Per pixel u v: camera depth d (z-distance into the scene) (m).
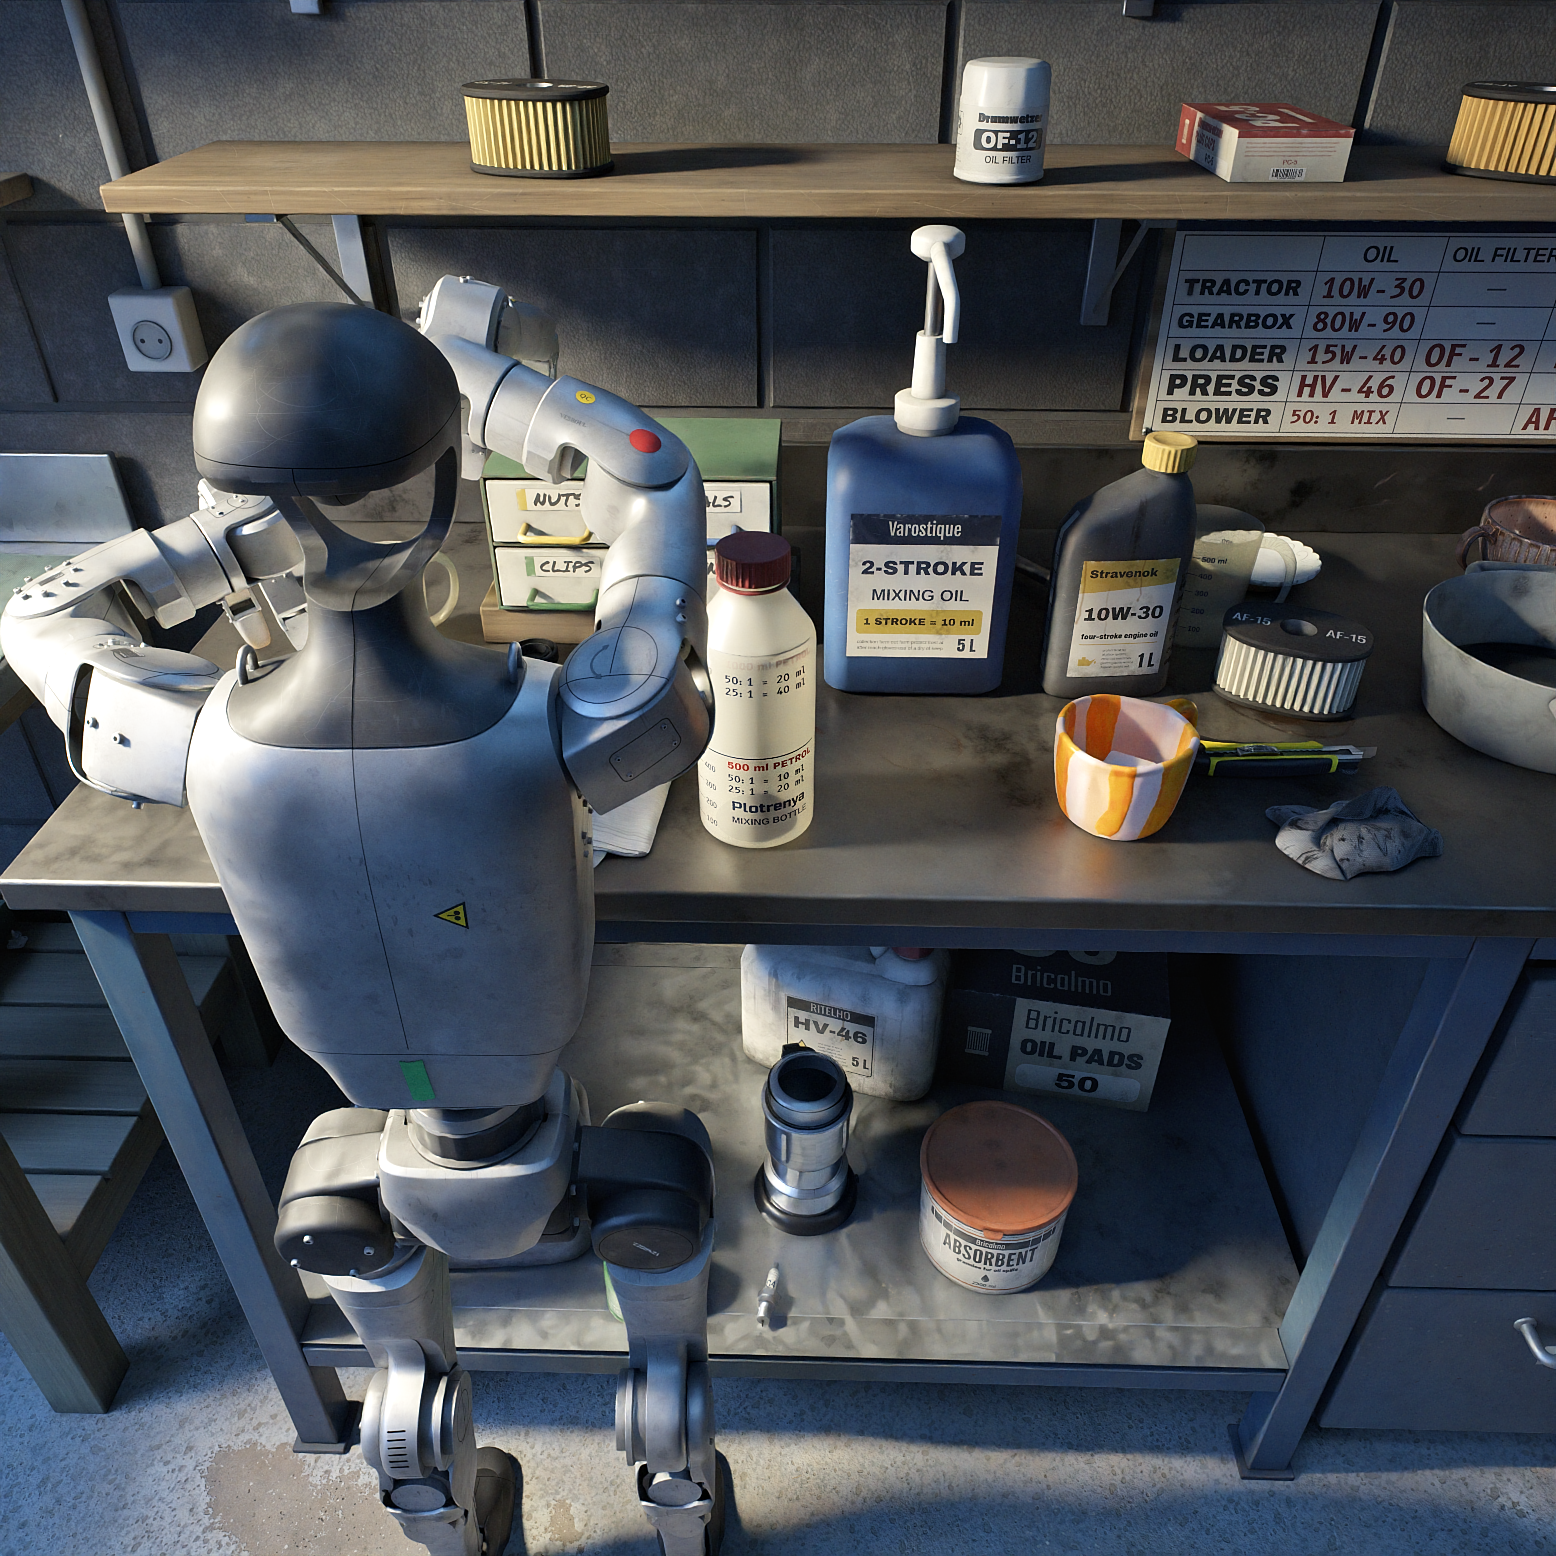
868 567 1.061
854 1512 1.394
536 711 0.663
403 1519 1.167
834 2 1.169
